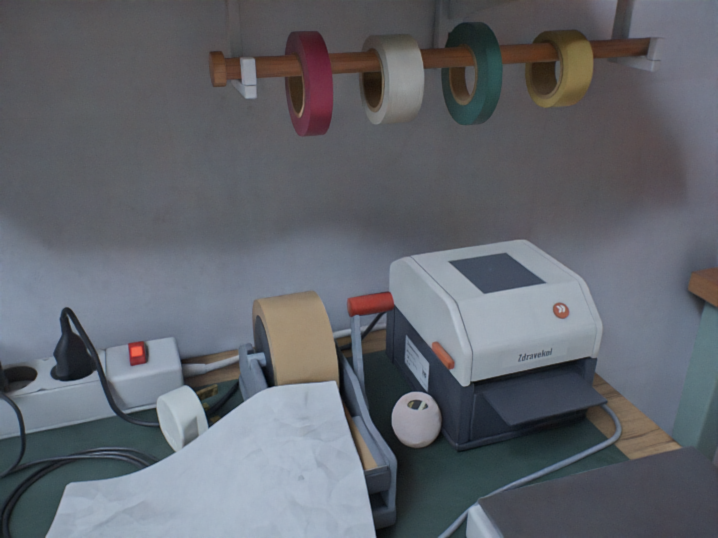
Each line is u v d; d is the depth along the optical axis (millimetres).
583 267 833
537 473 521
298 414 474
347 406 528
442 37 630
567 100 495
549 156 744
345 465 440
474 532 448
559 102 496
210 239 649
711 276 844
